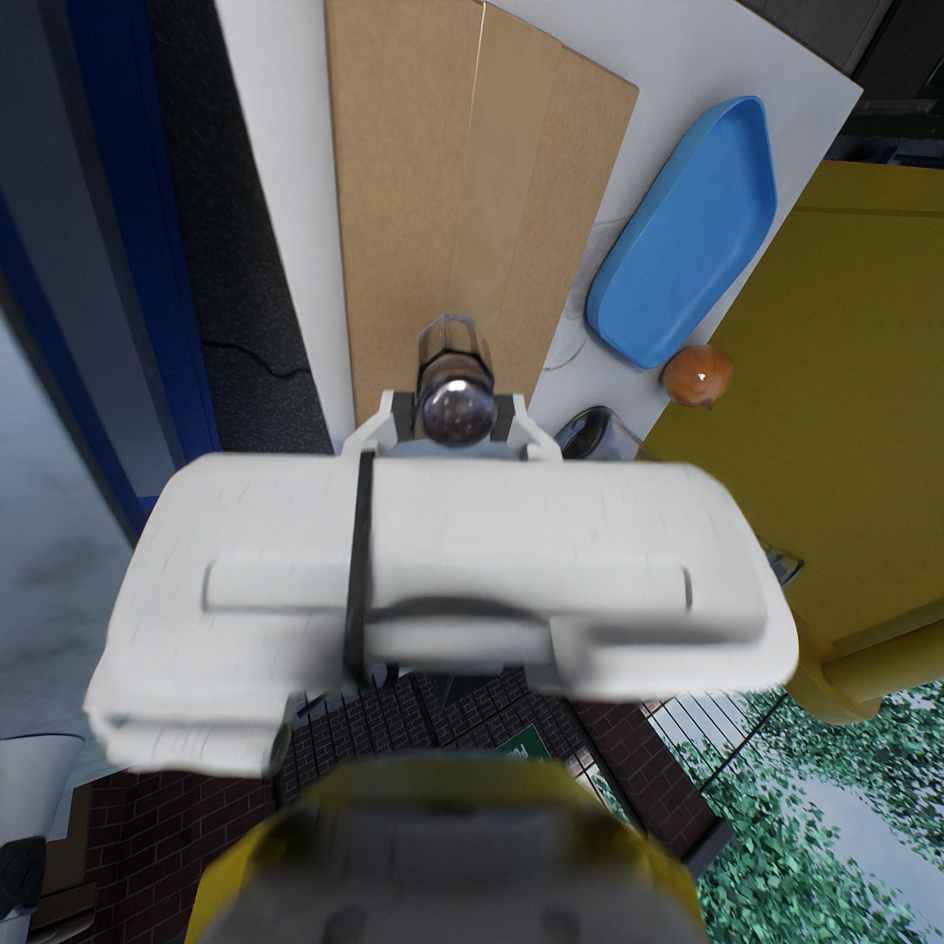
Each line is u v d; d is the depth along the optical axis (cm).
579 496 10.3
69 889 61.0
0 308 11.3
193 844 140.4
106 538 19.5
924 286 46.0
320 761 340.9
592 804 5.7
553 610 8.6
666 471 11.0
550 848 5.3
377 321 19.6
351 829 5.4
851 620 58.5
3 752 27.5
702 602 8.5
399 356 21.9
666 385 40.2
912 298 47.3
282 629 7.8
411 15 11.8
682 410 80.6
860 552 56.4
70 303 39.9
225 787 155.5
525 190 18.2
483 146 15.8
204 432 68.8
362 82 12.5
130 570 8.5
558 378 33.3
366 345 20.3
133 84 35.9
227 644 7.6
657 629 7.8
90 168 35.3
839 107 25.2
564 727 380.7
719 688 6.7
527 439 13.2
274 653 7.5
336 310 19.3
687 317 34.4
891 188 46.0
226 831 144.6
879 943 349.1
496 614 8.2
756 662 7.0
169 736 7.5
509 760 8.4
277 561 9.0
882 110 98.1
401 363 22.4
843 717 51.9
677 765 176.0
